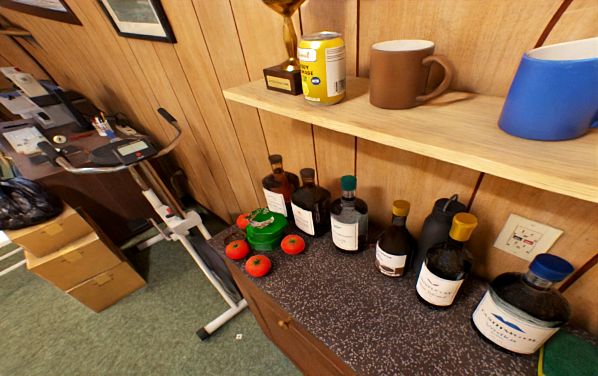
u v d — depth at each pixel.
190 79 1.128
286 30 0.497
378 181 0.734
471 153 0.318
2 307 1.745
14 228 1.293
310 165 0.904
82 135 1.952
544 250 0.536
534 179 0.284
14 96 2.951
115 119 2.213
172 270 1.814
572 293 0.562
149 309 1.603
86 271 1.469
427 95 0.412
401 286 0.670
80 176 1.683
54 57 2.775
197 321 1.520
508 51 0.407
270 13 0.659
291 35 0.501
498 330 0.510
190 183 2.120
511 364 0.539
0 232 1.651
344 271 0.716
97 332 1.532
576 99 0.287
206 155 1.523
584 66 0.270
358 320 0.612
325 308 0.641
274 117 0.887
